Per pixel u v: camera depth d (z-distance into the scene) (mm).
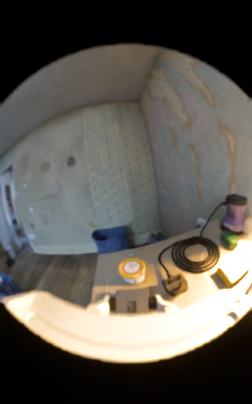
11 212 2815
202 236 302
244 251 130
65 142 1117
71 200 1305
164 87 458
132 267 199
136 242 1546
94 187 1320
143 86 722
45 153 1087
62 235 1379
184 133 603
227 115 175
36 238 1310
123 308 109
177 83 300
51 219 1304
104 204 1384
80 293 684
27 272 740
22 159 990
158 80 435
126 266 205
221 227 293
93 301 138
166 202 1267
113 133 1202
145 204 1467
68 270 1034
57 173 1195
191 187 734
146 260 267
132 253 312
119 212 1436
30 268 858
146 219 1515
